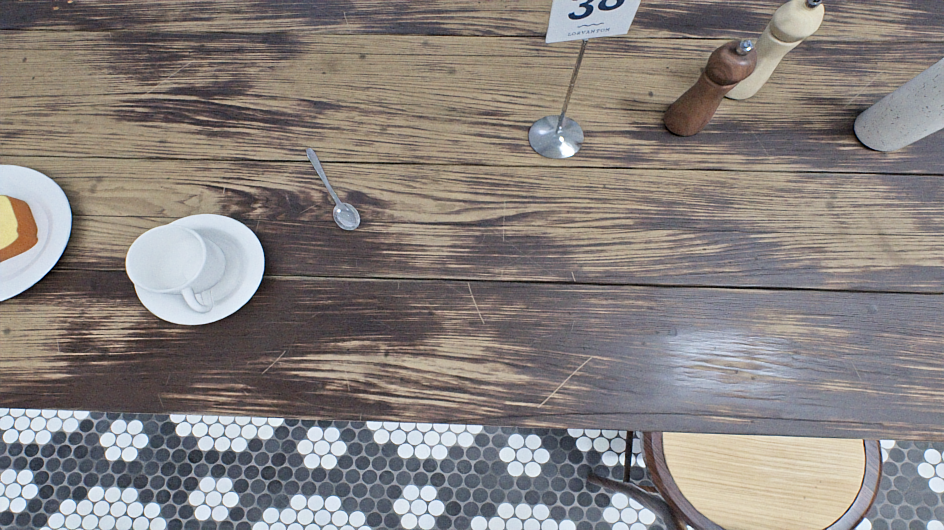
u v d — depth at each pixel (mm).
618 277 505
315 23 589
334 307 504
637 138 544
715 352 485
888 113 490
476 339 493
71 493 1175
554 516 1141
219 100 566
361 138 551
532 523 1138
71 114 566
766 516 720
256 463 1183
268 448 1191
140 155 551
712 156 536
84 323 506
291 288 510
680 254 510
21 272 507
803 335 487
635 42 574
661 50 570
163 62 581
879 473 728
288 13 594
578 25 356
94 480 1181
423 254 516
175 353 496
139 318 506
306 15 593
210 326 502
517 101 558
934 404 469
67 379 492
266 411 480
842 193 523
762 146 538
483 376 484
